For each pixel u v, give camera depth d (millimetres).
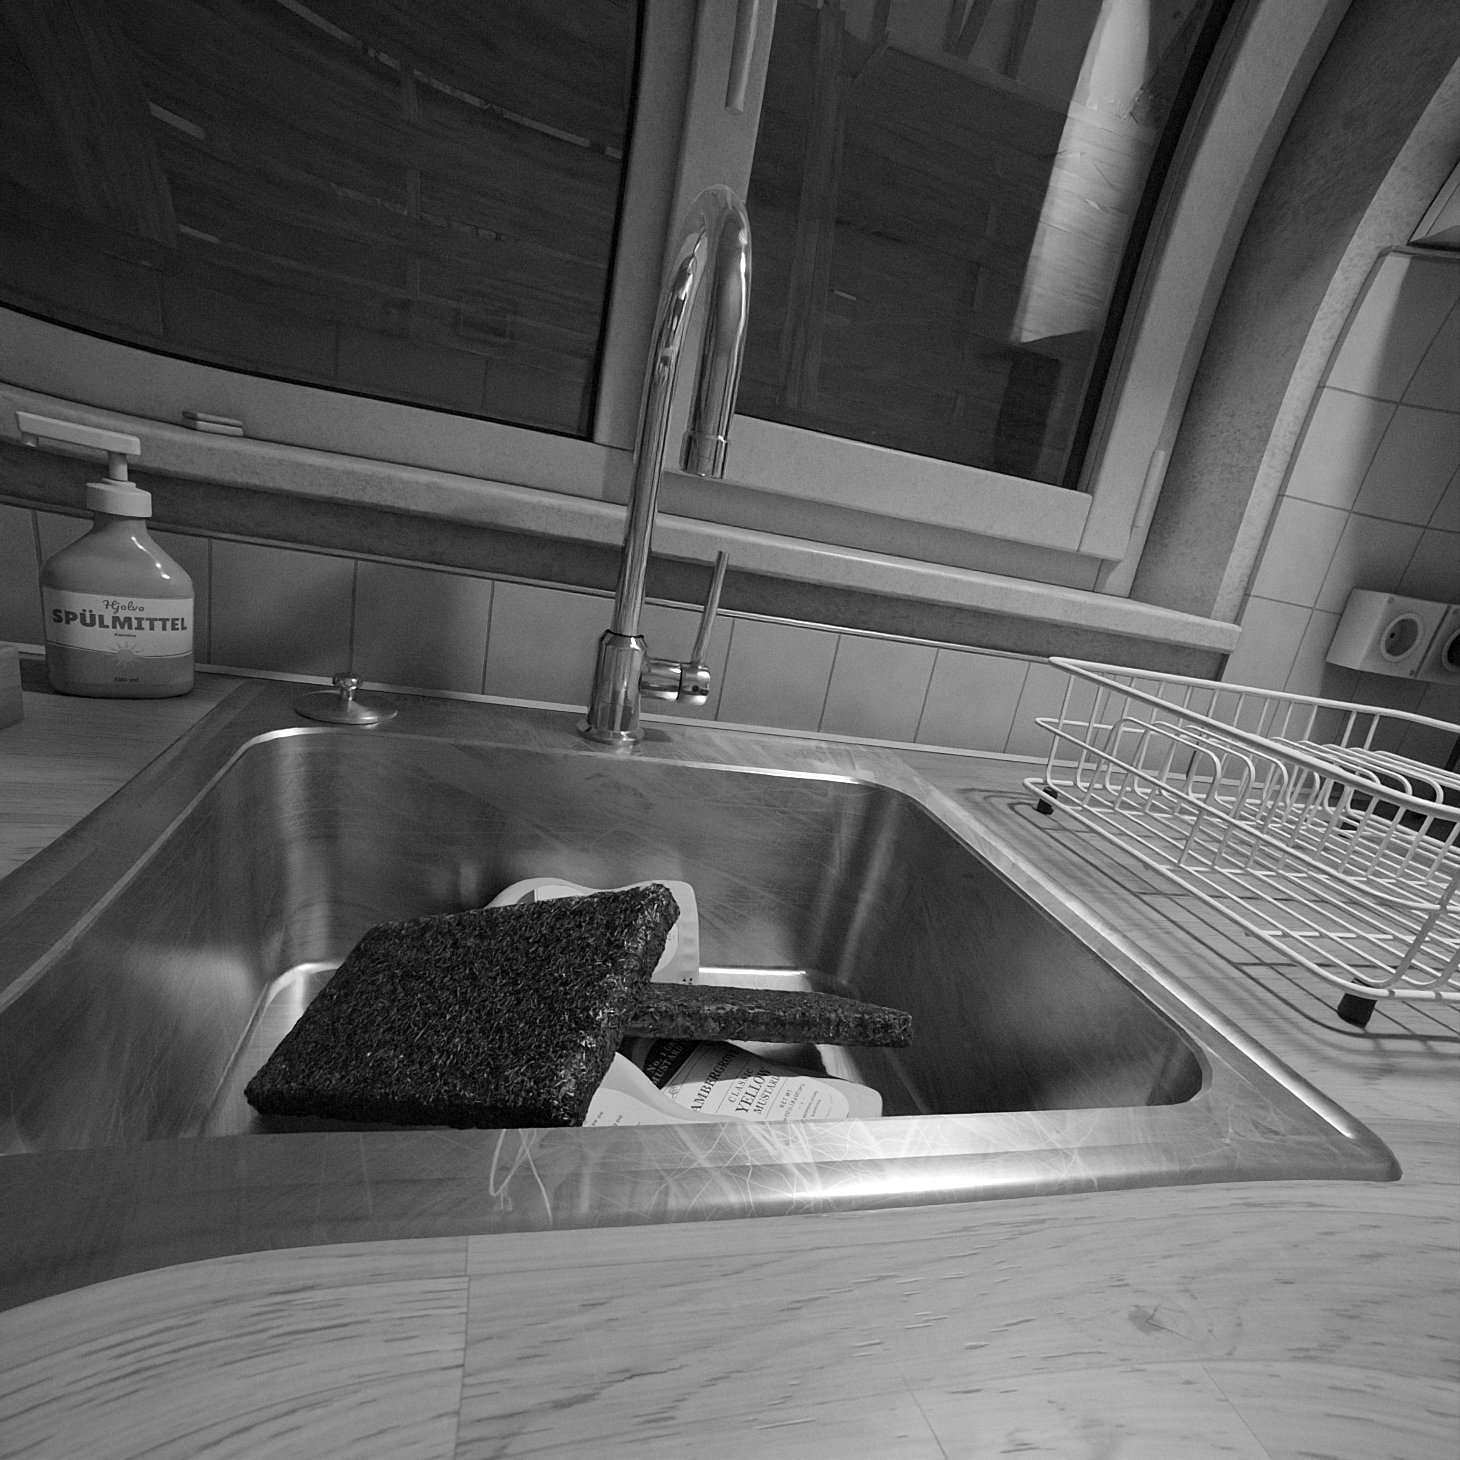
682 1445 187
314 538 636
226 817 475
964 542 904
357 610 651
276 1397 184
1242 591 863
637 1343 206
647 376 586
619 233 748
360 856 594
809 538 860
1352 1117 351
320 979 586
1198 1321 245
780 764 679
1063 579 948
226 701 573
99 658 535
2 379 665
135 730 507
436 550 660
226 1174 227
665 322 563
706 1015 472
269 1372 188
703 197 451
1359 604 877
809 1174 265
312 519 631
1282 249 827
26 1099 294
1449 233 763
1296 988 467
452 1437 181
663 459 605
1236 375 859
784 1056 602
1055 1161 291
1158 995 424
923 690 798
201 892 438
